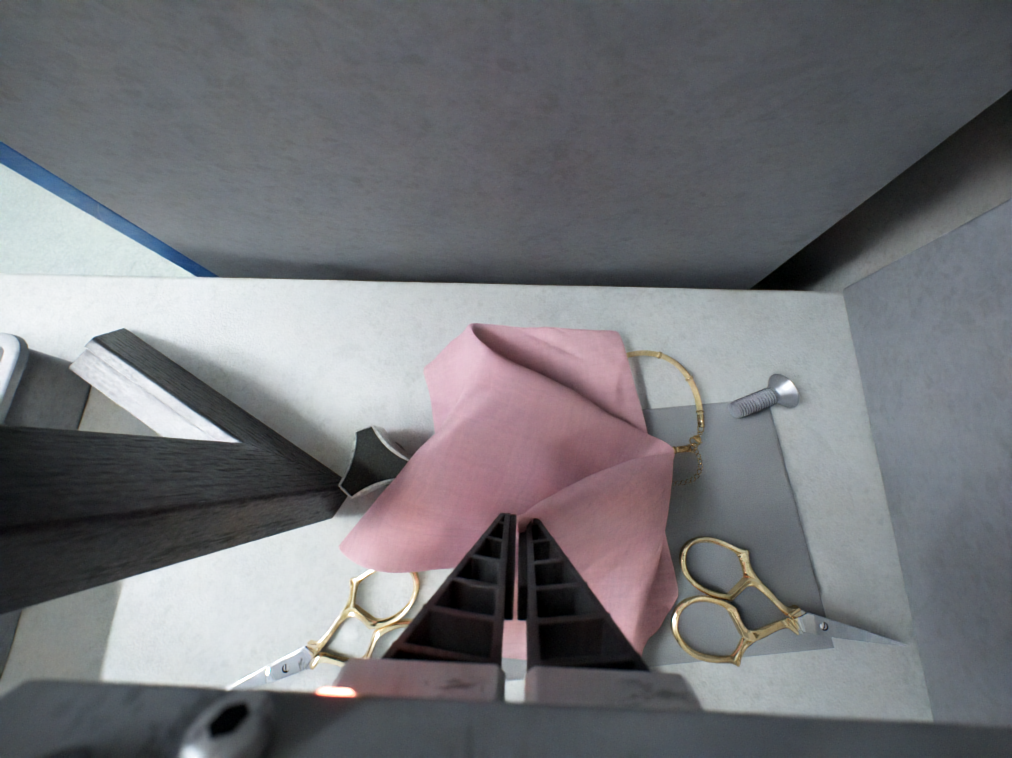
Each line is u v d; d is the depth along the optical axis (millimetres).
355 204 167
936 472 163
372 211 172
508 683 167
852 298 207
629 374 196
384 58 106
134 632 174
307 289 218
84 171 152
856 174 142
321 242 197
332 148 137
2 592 65
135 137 135
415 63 107
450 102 118
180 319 214
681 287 235
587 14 94
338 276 234
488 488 151
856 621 173
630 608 152
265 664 170
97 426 198
